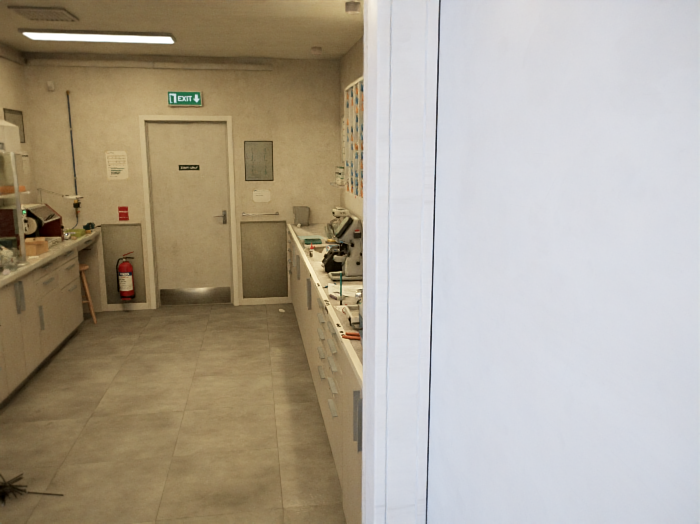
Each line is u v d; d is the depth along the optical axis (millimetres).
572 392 466
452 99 723
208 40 5197
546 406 510
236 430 3646
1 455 3348
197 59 6065
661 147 356
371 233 848
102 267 6290
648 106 367
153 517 2780
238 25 4578
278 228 6524
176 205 6355
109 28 4687
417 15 766
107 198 6169
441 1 753
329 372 3181
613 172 404
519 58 540
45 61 5799
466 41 670
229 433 3608
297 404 4020
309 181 6488
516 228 557
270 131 6320
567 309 470
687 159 335
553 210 487
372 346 867
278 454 3361
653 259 366
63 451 3393
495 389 619
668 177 351
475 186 657
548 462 509
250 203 6425
